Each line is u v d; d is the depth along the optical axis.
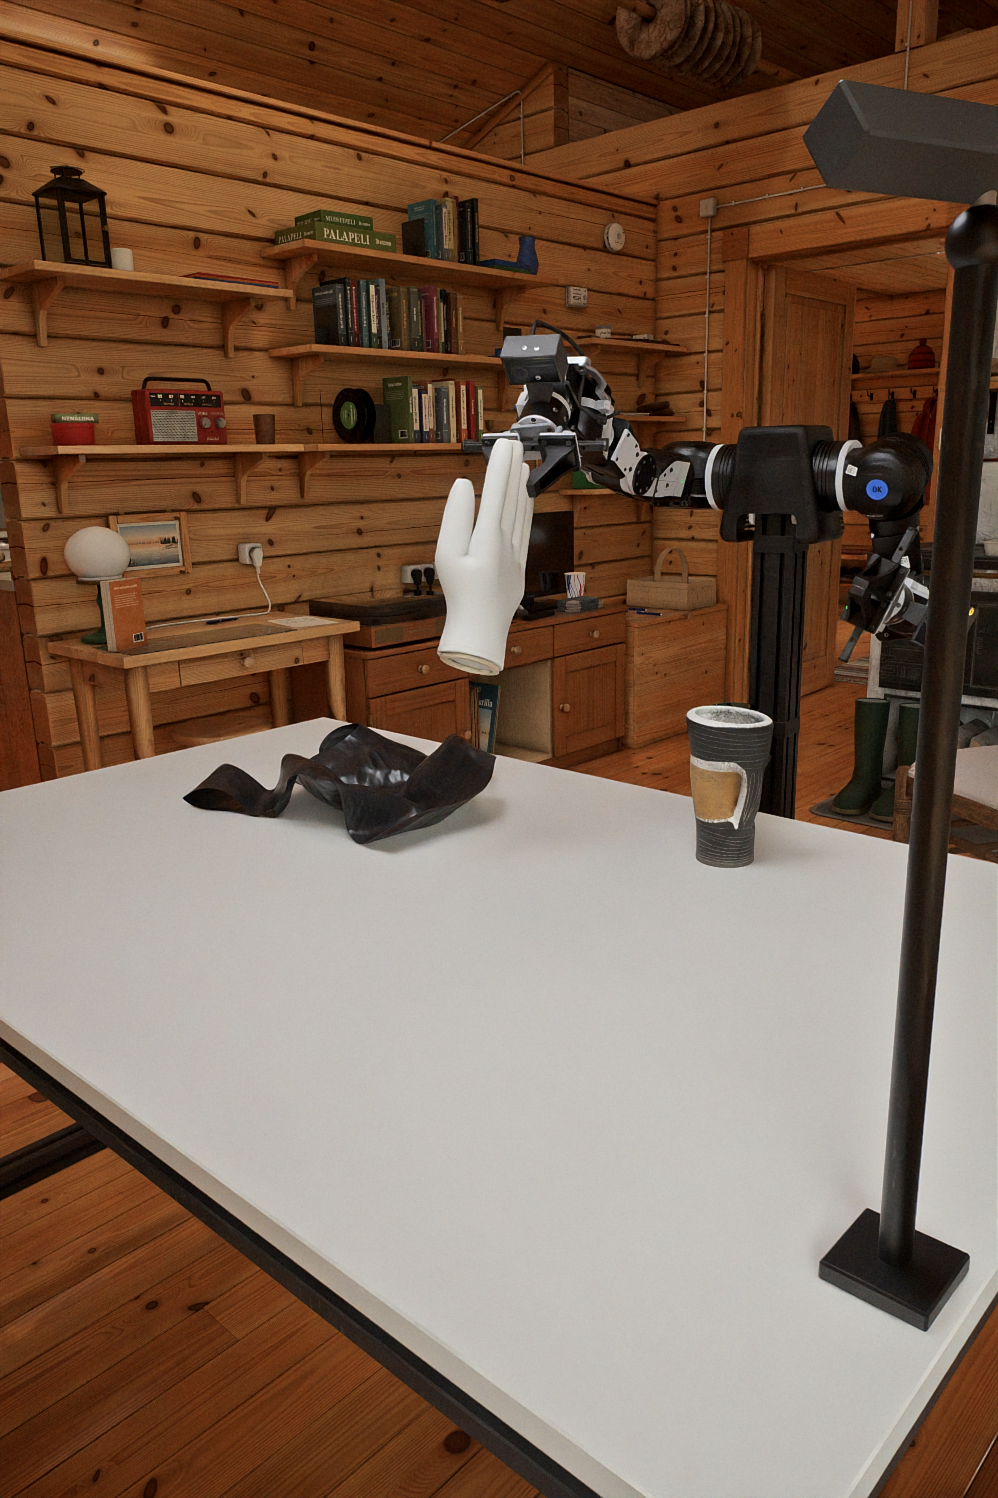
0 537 5.381
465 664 1.205
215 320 3.376
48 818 1.416
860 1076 0.785
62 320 3.036
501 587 1.159
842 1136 0.717
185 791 1.520
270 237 3.470
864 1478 0.484
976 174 0.438
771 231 4.509
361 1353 1.524
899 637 1.537
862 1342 0.551
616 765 4.407
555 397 1.273
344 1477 1.338
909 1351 0.545
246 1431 1.406
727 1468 0.484
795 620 1.634
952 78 3.951
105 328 3.128
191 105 3.210
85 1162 1.959
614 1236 0.630
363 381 3.829
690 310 4.856
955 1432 1.379
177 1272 1.686
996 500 4.025
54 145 2.951
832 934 1.018
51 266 2.769
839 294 5.178
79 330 3.074
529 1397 0.523
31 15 3.896
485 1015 0.884
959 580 0.488
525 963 0.974
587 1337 0.558
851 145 0.407
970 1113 0.738
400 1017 0.885
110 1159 1.966
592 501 4.688
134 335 3.194
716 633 4.976
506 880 1.168
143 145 3.124
